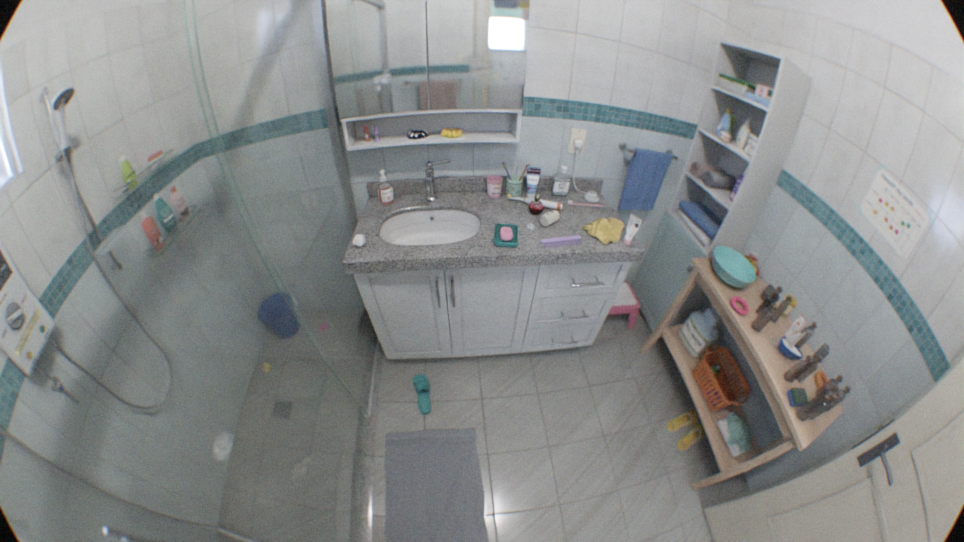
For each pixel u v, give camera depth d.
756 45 0.786
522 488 1.140
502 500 1.098
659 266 1.660
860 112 0.374
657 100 1.101
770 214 1.014
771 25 0.633
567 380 1.565
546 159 1.309
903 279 0.302
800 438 0.514
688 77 1.004
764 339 0.832
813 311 0.773
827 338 0.681
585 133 1.216
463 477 1.173
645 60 0.971
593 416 1.400
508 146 1.254
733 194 1.102
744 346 0.887
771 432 0.911
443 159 1.271
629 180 1.327
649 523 0.943
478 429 1.361
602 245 1.094
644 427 1.327
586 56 0.976
